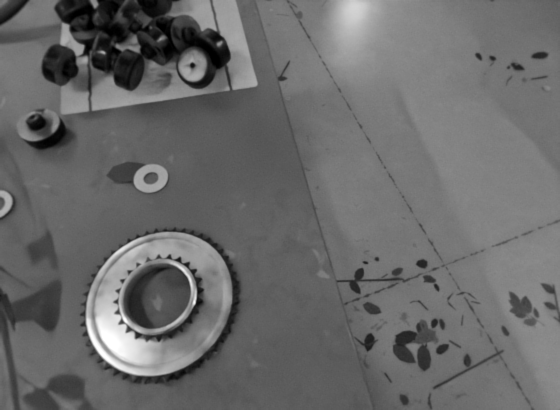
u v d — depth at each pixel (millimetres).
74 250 352
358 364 313
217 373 309
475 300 1125
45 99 425
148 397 301
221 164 392
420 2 1666
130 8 405
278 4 1653
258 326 324
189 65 414
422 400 1013
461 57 1532
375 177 1297
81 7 441
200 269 339
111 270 338
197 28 441
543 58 1533
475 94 1453
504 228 1223
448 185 1287
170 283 339
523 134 1377
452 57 1532
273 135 409
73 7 438
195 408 299
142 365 307
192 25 436
